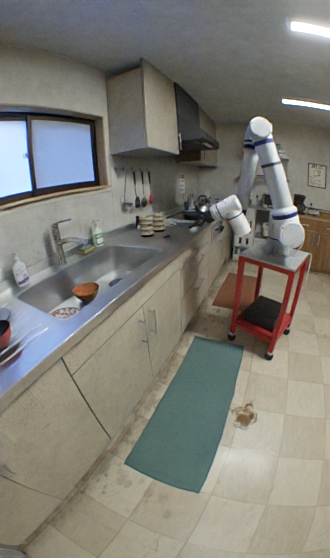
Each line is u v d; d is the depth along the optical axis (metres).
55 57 0.661
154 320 1.138
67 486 0.561
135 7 0.364
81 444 0.664
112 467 0.801
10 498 0.293
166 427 1.034
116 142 1.346
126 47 0.765
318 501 0.405
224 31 0.563
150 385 1.335
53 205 1.090
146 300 1.021
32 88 0.671
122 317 0.853
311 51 0.489
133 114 1.187
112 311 0.753
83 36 0.551
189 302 1.685
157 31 0.609
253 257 1.263
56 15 0.287
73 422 0.625
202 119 2.192
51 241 1.133
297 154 2.427
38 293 0.953
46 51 0.577
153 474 0.767
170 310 1.331
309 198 2.649
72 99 0.942
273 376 1.277
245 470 0.728
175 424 1.049
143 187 1.805
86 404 0.691
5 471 0.295
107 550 0.334
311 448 0.722
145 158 1.849
